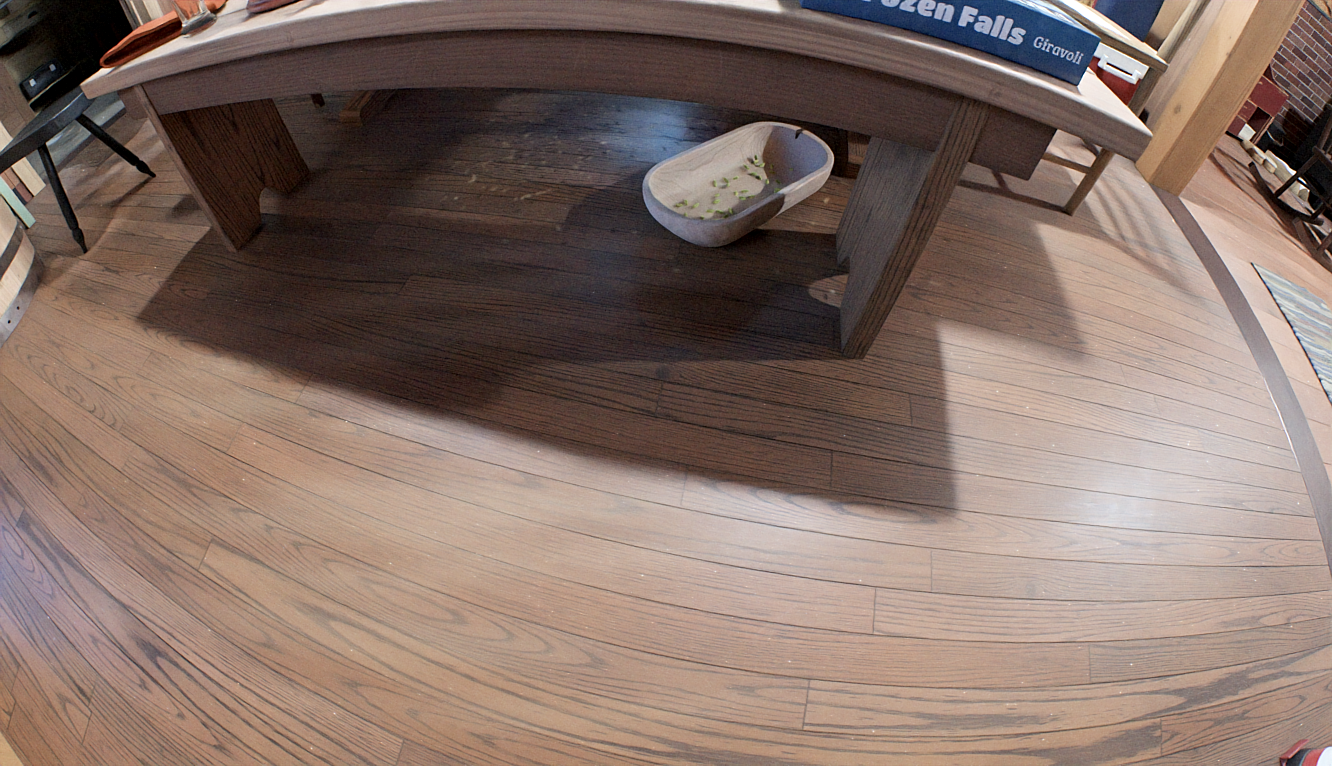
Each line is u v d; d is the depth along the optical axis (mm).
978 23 328
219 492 540
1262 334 778
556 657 465
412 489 567
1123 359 710
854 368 686
